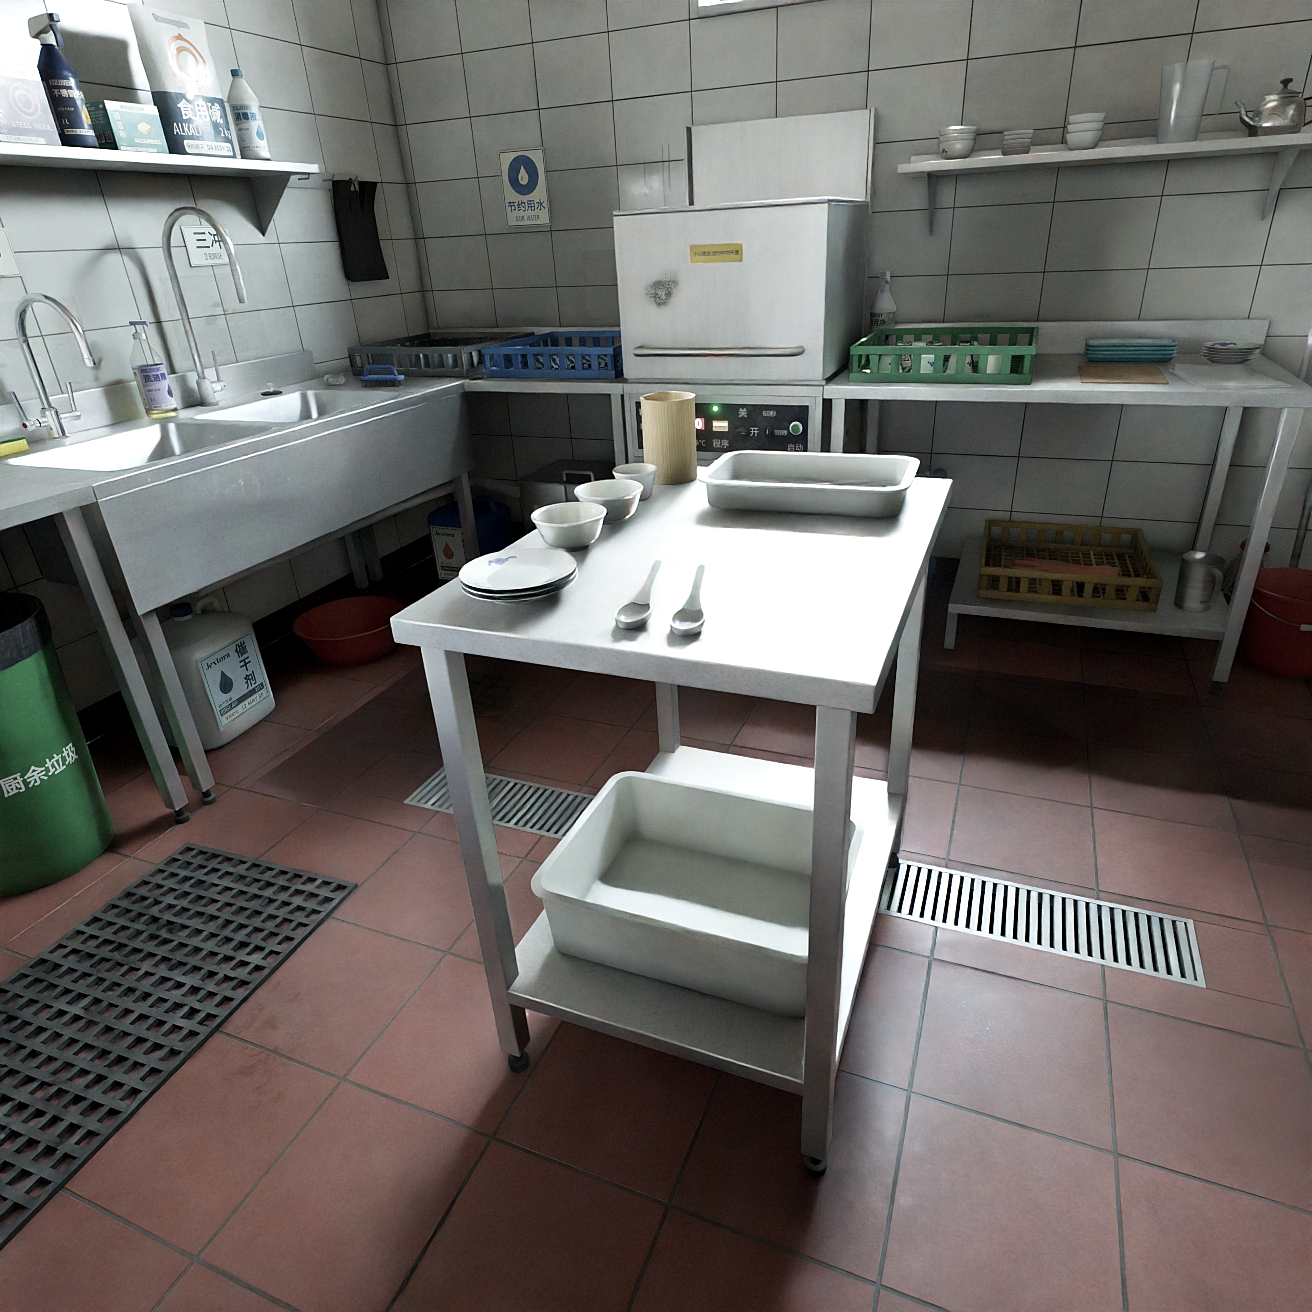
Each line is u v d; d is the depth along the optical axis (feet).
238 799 7.194
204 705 7.731
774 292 7.825
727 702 8.295
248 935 5.723
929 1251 3.782
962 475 10.161
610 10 9.419
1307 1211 3.862
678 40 9.298
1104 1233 3.815
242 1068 4.802
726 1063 3.976
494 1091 4.598
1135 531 9.373
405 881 6.161
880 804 5.651
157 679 6.599
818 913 3.356
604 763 7.429
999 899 5.721
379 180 10.748
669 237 7.963
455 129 10.639
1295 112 7.197
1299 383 7.038
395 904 5.950
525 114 10.244
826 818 3.140
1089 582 8.244
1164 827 6.309
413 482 8.878
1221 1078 4.468
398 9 10.267
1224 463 8.933
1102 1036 4.730
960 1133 4.264
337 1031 5.001
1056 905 5.647
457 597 3.607
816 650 2.994
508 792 7.145
